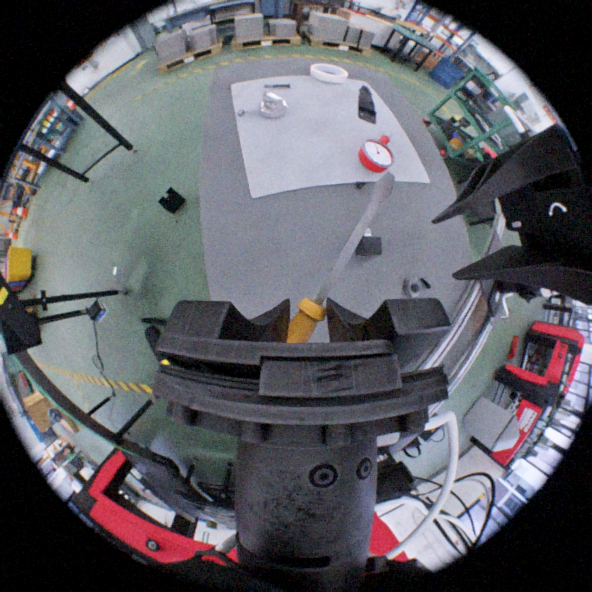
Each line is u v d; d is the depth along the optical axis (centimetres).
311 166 25.3
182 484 59.3
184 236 82.1
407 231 27.6
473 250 100.6
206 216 24.5
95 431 27.0
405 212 27.4
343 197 26.3
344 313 10.4
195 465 89.3
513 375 87.0
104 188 70.8
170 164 77.5
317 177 25.5
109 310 78.2
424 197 27.7
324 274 26.6
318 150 25.2
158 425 85.0
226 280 25.4
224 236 25.0
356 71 24.4
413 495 6.8
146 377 83.1
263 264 25.8
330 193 26.1
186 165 78.9
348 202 26.4
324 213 26.2
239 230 25.2
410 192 27.4
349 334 7.9
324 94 24.3
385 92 25.6
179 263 82.6
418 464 114.2
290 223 25.8
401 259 27.7
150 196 77.7
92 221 71.6
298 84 23.6
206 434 88.8
